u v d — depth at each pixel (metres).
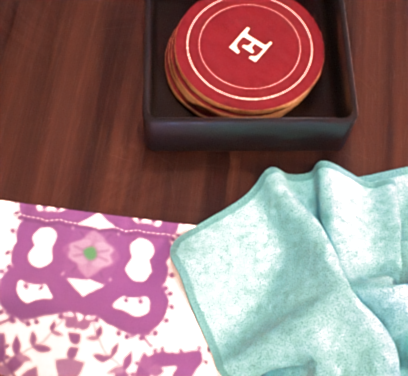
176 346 0.383
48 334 0.384
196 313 0.387
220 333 0.384
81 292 0.394
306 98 0.444
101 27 0.469
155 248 0.405
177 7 0.472
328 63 0.454
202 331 0.384
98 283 0.396
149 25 0.422
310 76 0.427
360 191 0.411
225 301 0.391
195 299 0.389
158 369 0.377
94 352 0.380
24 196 0.418
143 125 0.409
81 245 0.405
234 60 0.431
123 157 0.430
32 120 0.439
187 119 0.396
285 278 0.386
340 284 0.355
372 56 0.463
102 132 0.436
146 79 0.406
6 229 0.408
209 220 0.411
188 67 0.428
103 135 0.435
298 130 0.405
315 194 0.414
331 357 0.345
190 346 0.383
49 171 0.425
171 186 0.422
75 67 0.455
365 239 0.385
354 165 0.430
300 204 0.393
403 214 0.415
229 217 0.412
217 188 0.422
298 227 0.390
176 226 0.411
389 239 0.382
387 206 0.399
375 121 0.443
